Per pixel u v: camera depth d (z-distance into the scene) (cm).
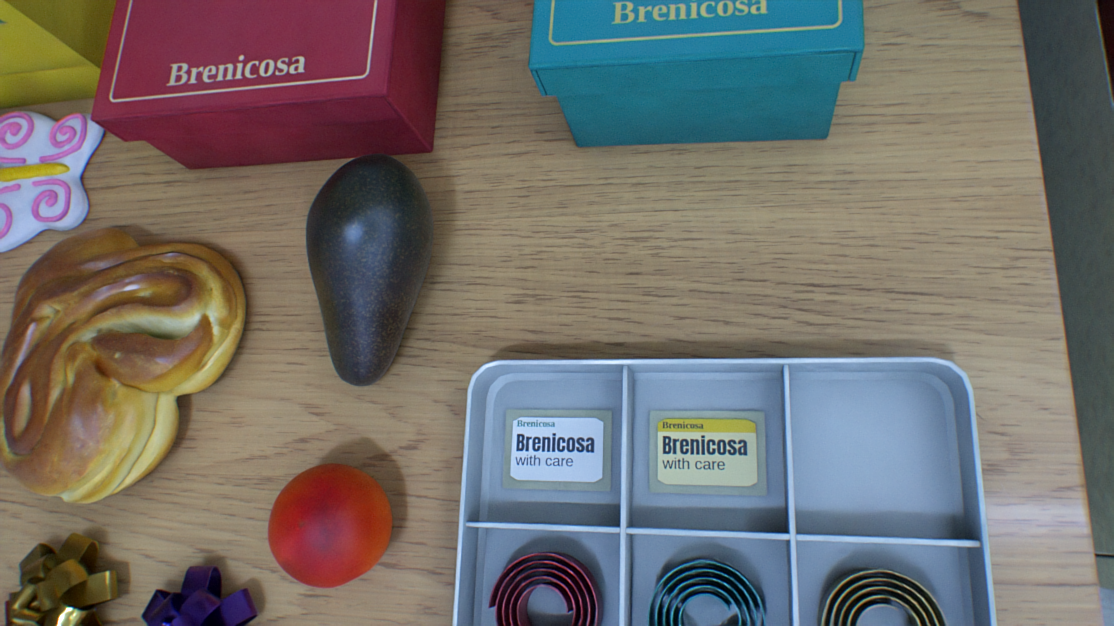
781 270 38.0
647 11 33.3
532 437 37.8
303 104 38.2
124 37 41.6
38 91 49.8
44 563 40.7
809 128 38.2
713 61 32.4
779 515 34.7
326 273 36.7
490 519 37.5
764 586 34.1
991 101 37.9
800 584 33.8
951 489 33.5
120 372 39.6
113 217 47.7
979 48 38.8
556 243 40.9
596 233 40.6
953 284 36.0
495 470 38.1
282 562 35.0
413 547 38.2
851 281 37.1
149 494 42.1
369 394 40.9
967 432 32.2
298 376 42.1
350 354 38.2
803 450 35.2
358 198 35.9
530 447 37.7
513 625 34.4
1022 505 33.0
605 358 38.7
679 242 39.5
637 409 37.4
